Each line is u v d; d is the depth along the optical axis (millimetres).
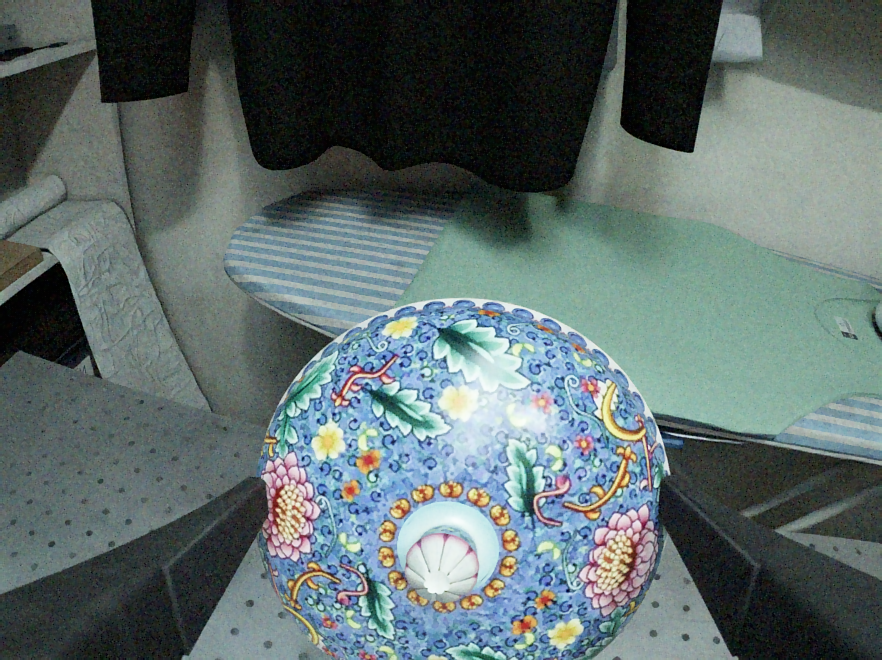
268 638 349
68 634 63
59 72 902
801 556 81
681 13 401
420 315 151
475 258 632
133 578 82
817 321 560
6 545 376
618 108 737
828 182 683
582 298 574
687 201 775
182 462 474
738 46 554
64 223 940
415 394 138
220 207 1015
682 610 369
